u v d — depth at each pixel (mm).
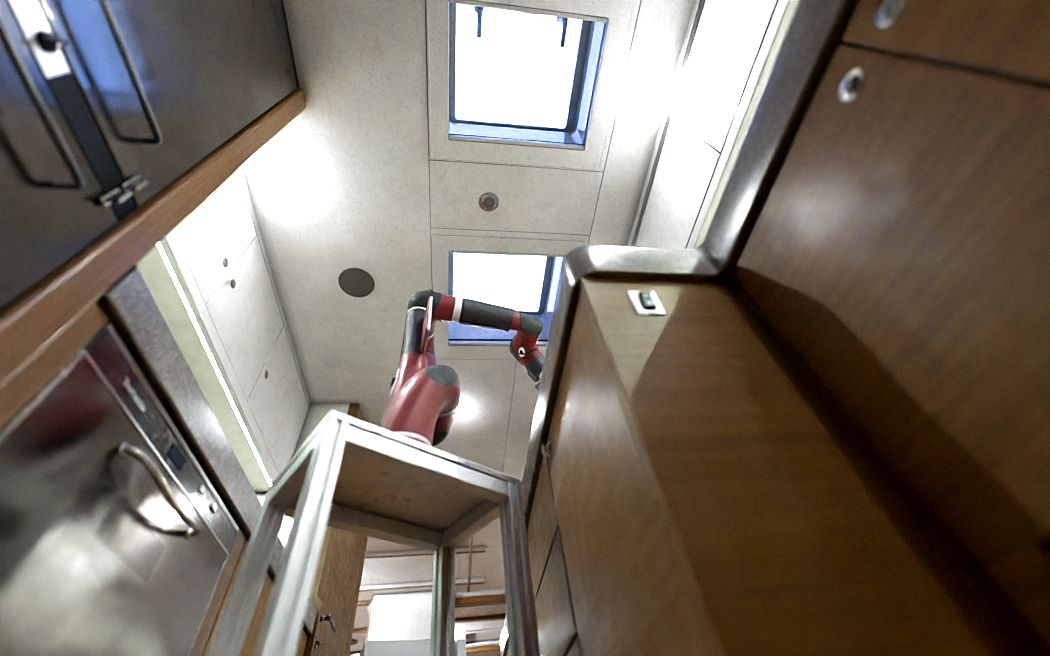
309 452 801
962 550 443
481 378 2658
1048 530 379
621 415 597
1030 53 395
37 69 601
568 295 831
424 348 1267
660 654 472
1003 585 410
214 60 1031
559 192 1973
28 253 592
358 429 824
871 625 395
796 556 437
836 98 598
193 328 1518
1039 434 386
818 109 628
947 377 458
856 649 378
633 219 2104
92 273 681
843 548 449
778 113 686
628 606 561
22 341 573
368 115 1679
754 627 382
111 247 718
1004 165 413
